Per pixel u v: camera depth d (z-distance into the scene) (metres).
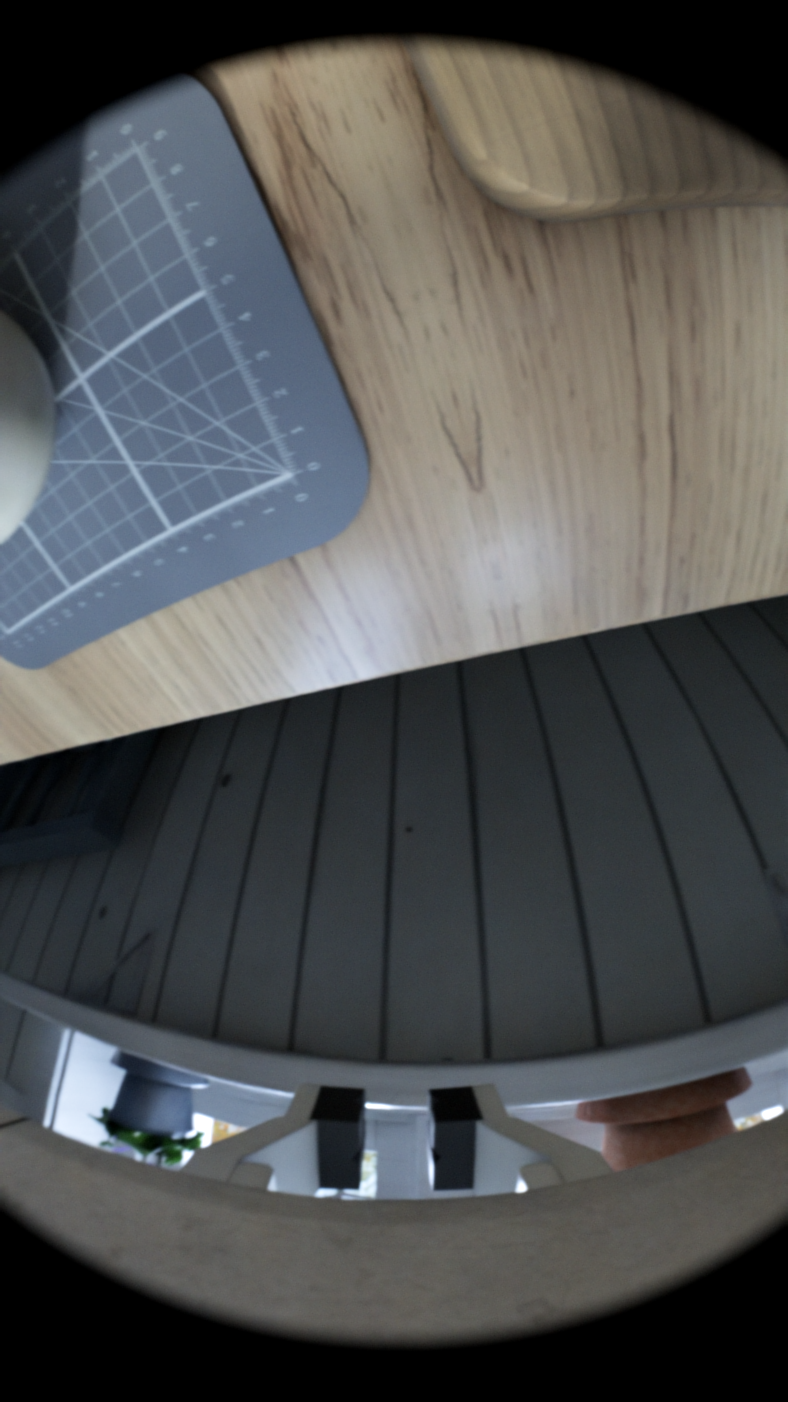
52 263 0.054
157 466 0.096
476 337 0.078
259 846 0.520
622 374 0.080
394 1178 0.311
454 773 0.514
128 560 0.115
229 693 0.158
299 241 0.062
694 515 0.103
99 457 0.092
